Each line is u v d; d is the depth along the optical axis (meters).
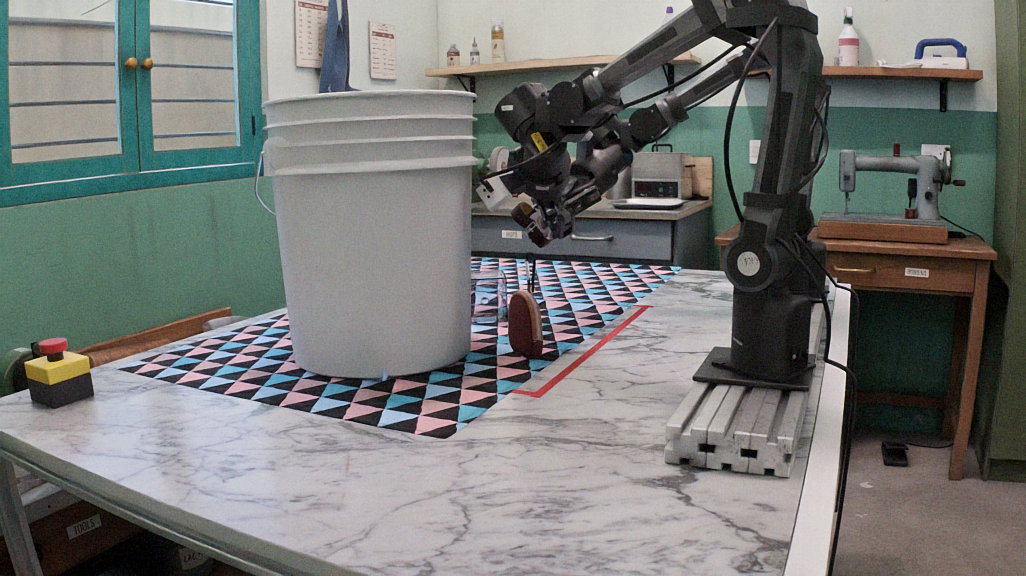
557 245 2.489
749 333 0.793
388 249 0.921
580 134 0.946
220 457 0.710
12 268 1.507
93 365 1.634
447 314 0.990
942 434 2.449
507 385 0.925
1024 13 1.795
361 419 0.817
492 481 0.661
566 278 1.633
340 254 0.917
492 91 3.066
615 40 2.797
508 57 3.006
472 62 2.948
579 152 1.229
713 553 0.523
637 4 2.730
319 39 2.438
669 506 0.601
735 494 0.615
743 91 2.622
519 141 0.990
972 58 2.232
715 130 2.696
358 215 0.904
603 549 0.539
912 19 2.300
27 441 0.724
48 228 1.594
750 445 0.647
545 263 1.827
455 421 0.808
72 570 1.519
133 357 1.070
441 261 0.966
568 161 1.005
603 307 1.333
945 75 2.134
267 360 1.051
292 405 0.862
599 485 0.646
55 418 0.800
